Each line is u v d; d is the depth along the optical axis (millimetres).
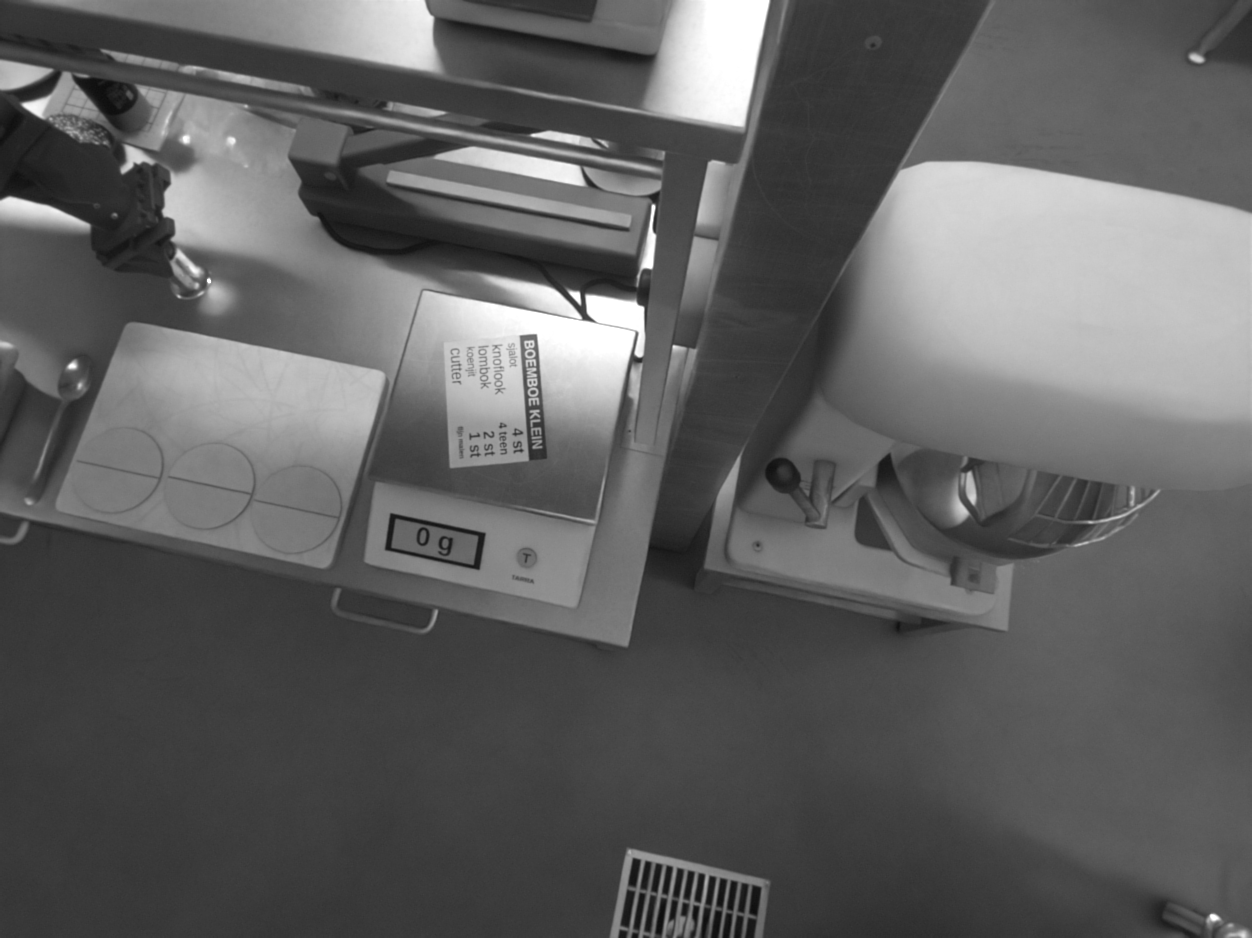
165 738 1799
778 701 1817
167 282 1091
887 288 754
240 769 1782
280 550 977
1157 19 2284
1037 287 736
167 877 1727
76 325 1075
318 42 446
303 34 447
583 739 1797
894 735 1798
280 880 1726
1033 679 1828
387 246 1104
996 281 738
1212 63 2247
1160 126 2195
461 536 938
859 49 415
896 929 1700
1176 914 1644
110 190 835
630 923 1704
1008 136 2188
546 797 1767
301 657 1843
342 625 1861
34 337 1071
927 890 1719
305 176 1036
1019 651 1844
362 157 994
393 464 927
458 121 911
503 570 941
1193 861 1732
